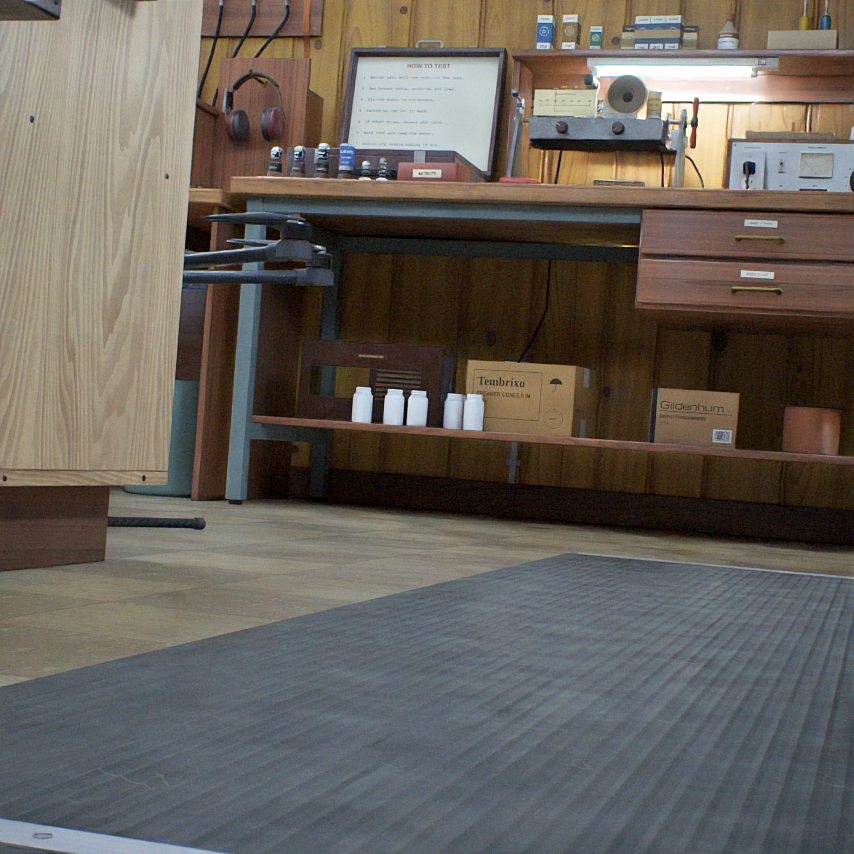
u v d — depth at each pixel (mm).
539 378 3776
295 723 953
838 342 4064
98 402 1870
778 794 847
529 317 4293
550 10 4302
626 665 1337
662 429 3702
